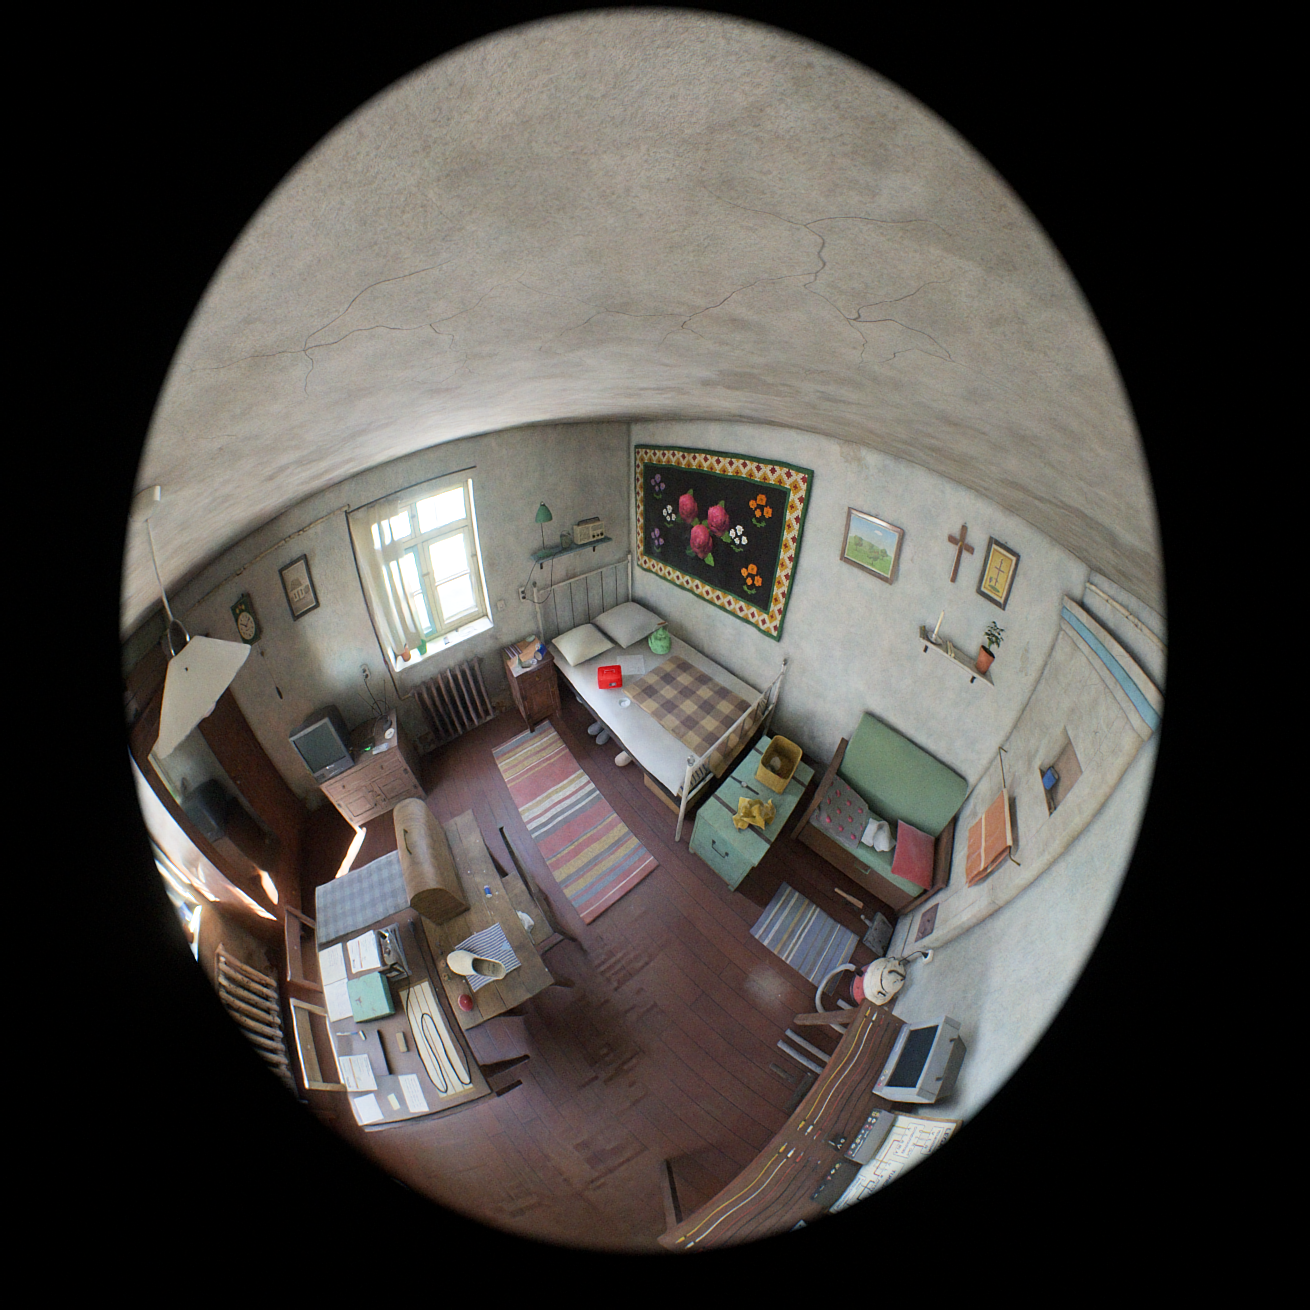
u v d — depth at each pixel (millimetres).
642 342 442
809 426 1278
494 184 56
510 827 1937
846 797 1602
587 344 436
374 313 118
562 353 470
